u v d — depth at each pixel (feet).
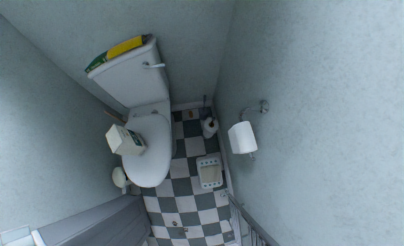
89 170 0.861
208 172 2.082
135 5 0.351
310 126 0.343
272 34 0.414
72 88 0.593
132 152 0.980
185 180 2.389
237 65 1.133
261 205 0.805
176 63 1.516
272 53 0.513
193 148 2.798
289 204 0.398
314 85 0.271
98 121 1.455
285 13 0.203
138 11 0.442
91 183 0.777
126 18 0.447
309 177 0.302
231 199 1.381
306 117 0.371
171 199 2.088
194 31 0.981
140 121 1.492
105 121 1.732
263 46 0.571
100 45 0.540
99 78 0.682
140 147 1.103
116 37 0.605
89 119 1.145
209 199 2.183
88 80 0.871
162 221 1.683
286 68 0.443
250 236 0.507
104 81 0.773
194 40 1.137
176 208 1.973
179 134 2.939
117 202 1.096
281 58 0.451
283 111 0.579
